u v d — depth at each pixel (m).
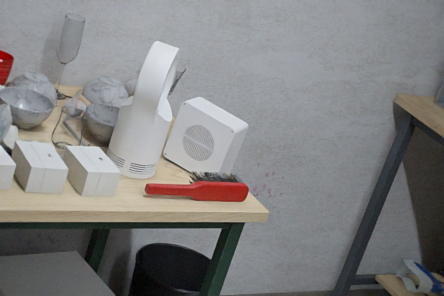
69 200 2.352
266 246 3.640
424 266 4.112
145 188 2.469
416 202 3.912
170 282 3.389
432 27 3.535
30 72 2.766
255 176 3.463
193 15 3.052
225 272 2.681
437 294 3.854
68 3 2.841
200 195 2.538
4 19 2.773
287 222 3.635
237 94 3.266
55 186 2.352
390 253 3.977
